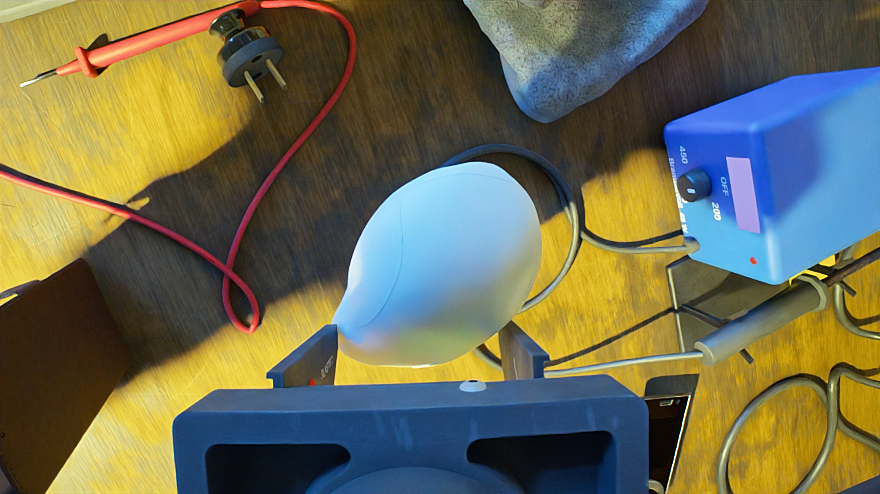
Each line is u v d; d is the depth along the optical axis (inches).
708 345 11.97
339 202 11.72
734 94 13.96
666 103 13.42
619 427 4.08
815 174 10.91
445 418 4.10
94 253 10.55
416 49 11.56
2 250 10.05
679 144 12.68
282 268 11.64
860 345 17.24
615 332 14.22
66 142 10.05
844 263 12.91
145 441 11.48
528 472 4.60
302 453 4.63
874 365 17.64
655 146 13.55
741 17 13.61
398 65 11.52
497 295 6.33
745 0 13.55
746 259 11.81
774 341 16.01
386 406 4.19
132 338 11.04
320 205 11.62
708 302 14.64
